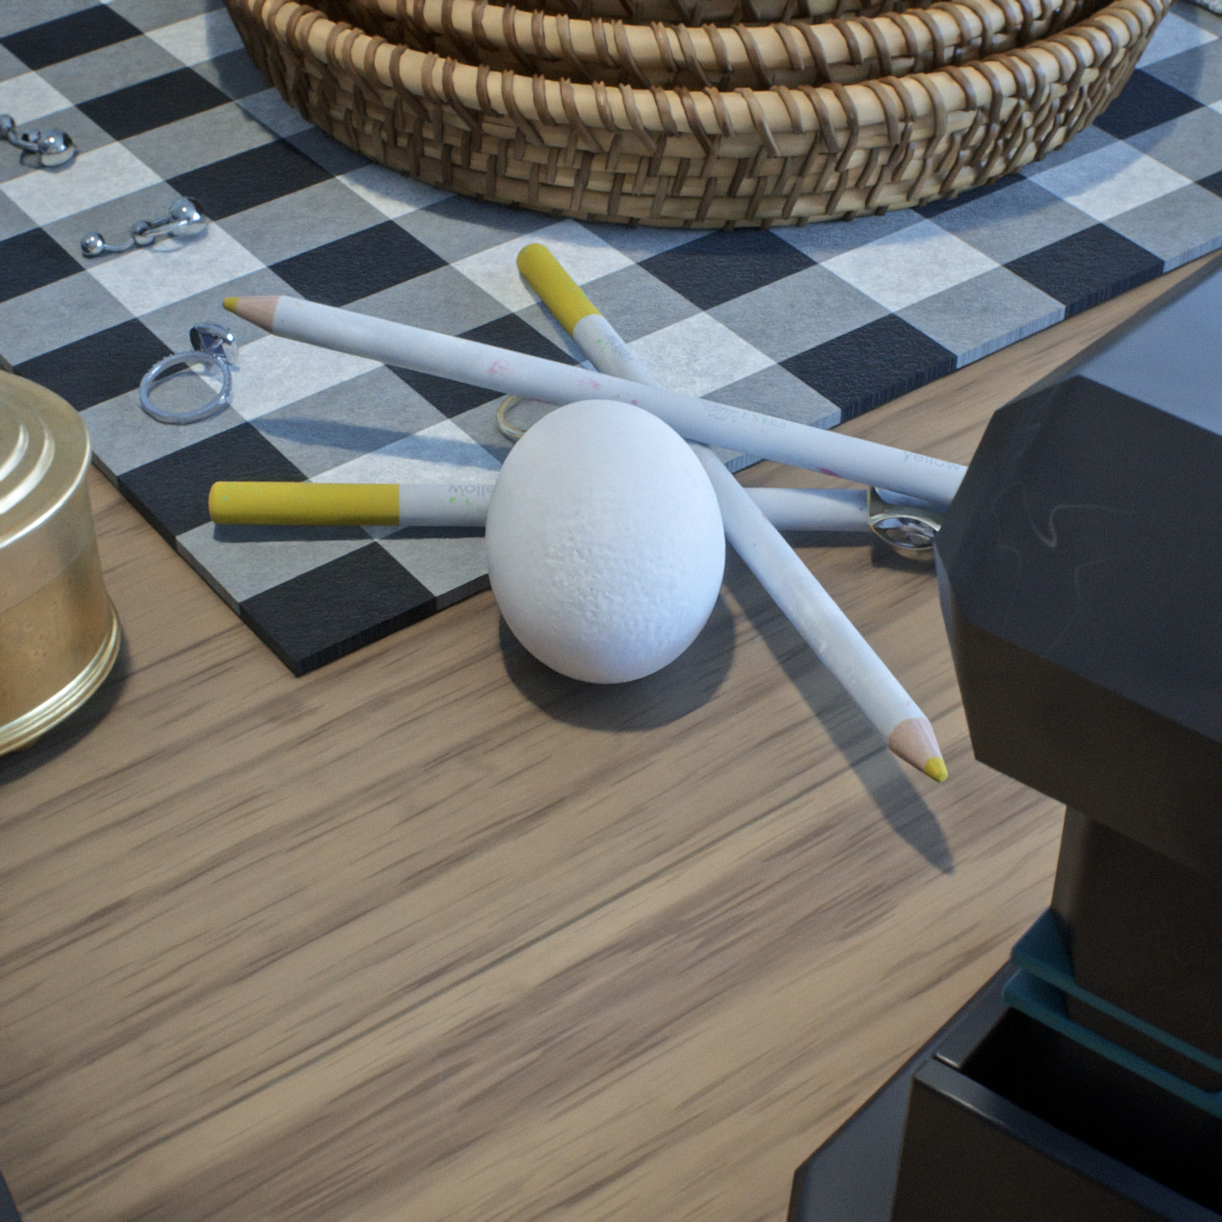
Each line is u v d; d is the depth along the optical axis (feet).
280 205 1.909
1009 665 0.793
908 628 1.540
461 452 1.657
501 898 1.361
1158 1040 0.926
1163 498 0.767
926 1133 1.002
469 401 1.703
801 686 1.497
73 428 1.416
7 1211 1.028
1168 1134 0.950
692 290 1.814
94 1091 1.250
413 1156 1.221
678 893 1.364
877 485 1.569
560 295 1.751
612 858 1.385
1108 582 0.770
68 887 1.363
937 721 1.473
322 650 1.501
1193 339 0.817
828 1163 1.162
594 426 1.453
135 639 1.528
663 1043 1.280
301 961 1.323
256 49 1.973
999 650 0.790
